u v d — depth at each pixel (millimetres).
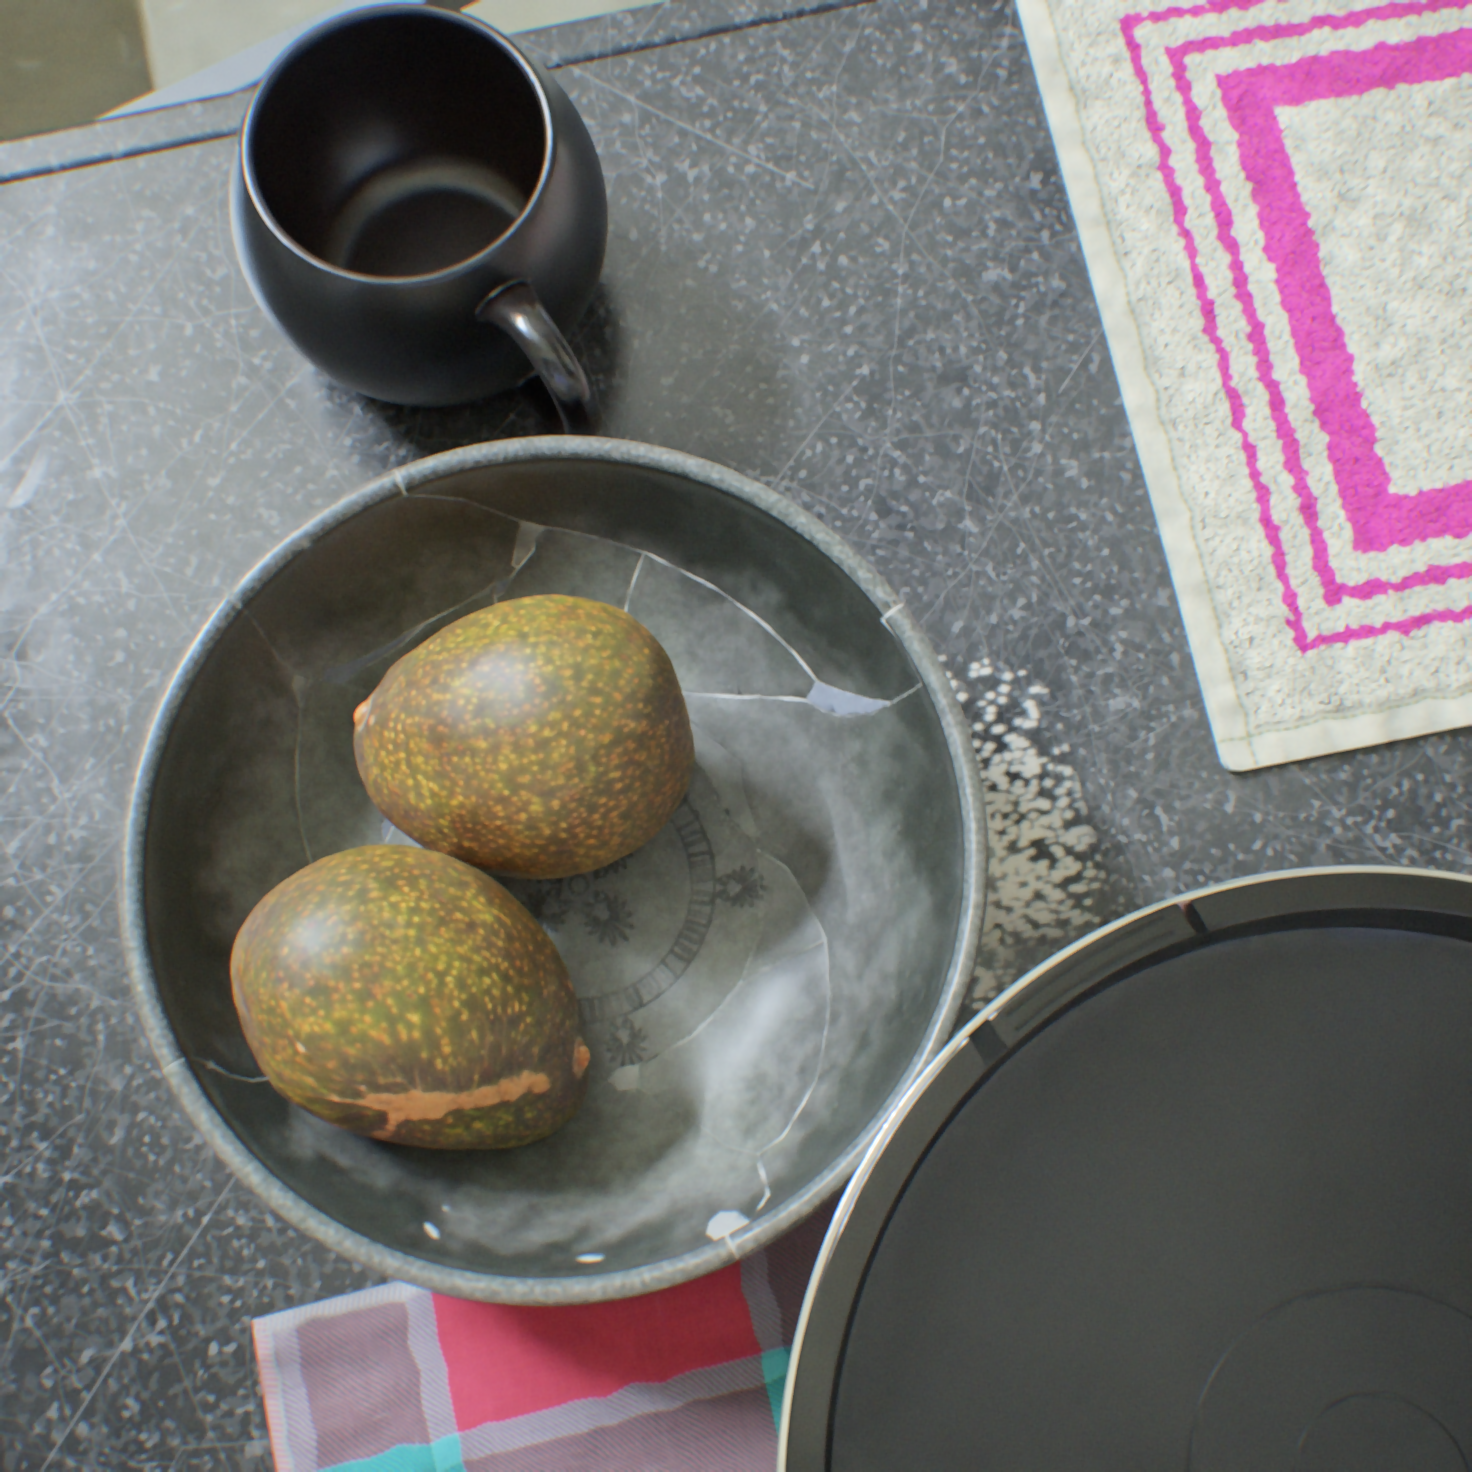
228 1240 482
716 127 564
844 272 553
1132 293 548
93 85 1512
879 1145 355
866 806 480
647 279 551
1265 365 543
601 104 566
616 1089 477
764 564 475
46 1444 470
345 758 492
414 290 463
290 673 475
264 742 474
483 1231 436
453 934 413
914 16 574
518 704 423
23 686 519
